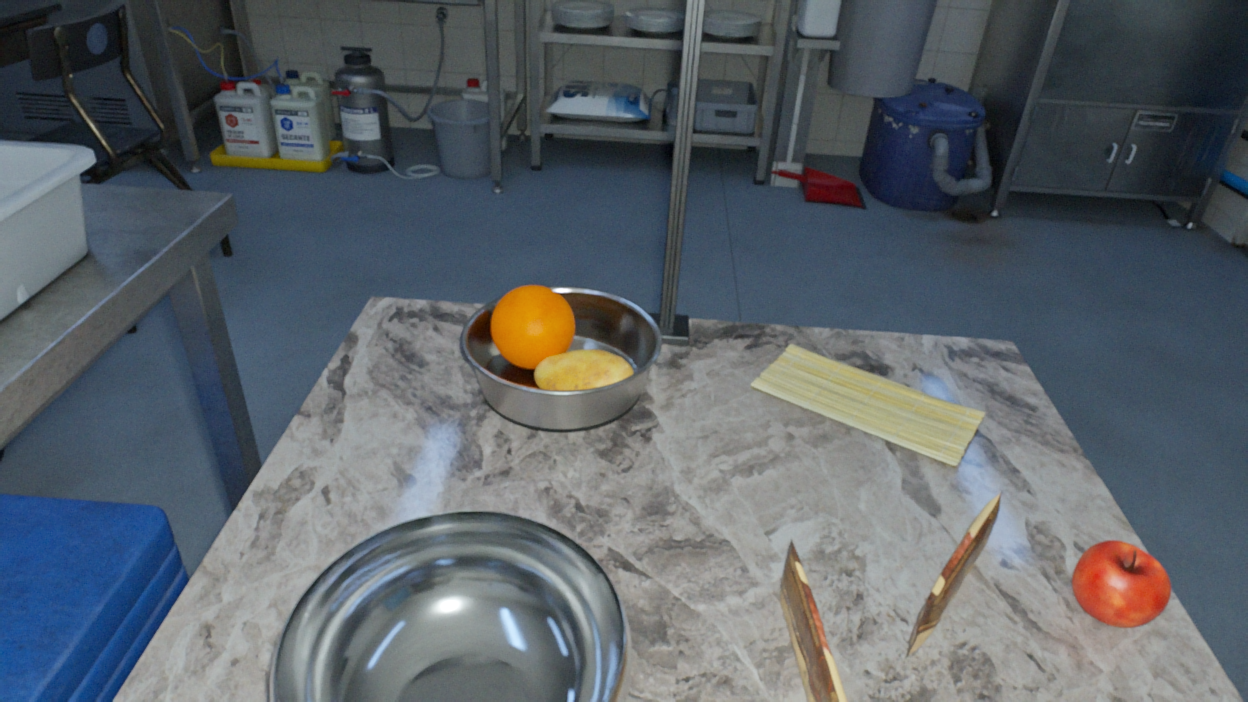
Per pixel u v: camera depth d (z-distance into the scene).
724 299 2.617
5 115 3.145
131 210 0.926
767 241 2.994
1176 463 2.027
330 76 3.756
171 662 0.640
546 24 3.298
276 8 3.607
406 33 3.633
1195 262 3.011
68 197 0.786
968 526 0.806
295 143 3.344
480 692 0.622
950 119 3.078
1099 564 0.698
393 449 0.863
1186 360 2.435
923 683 0.655
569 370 0.911
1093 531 0.808
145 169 3.293
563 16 3.200
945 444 0.898
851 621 0.703
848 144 3.787
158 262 0.839
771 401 0.965
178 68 3.224
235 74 3.662
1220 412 2.219
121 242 0.860
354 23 3.622
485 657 0.648
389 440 0.875
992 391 1.004
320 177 3.307
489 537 0.670
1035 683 0.660
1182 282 2.869
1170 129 3.047
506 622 0.666
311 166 3.329
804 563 0.756
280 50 3.705
